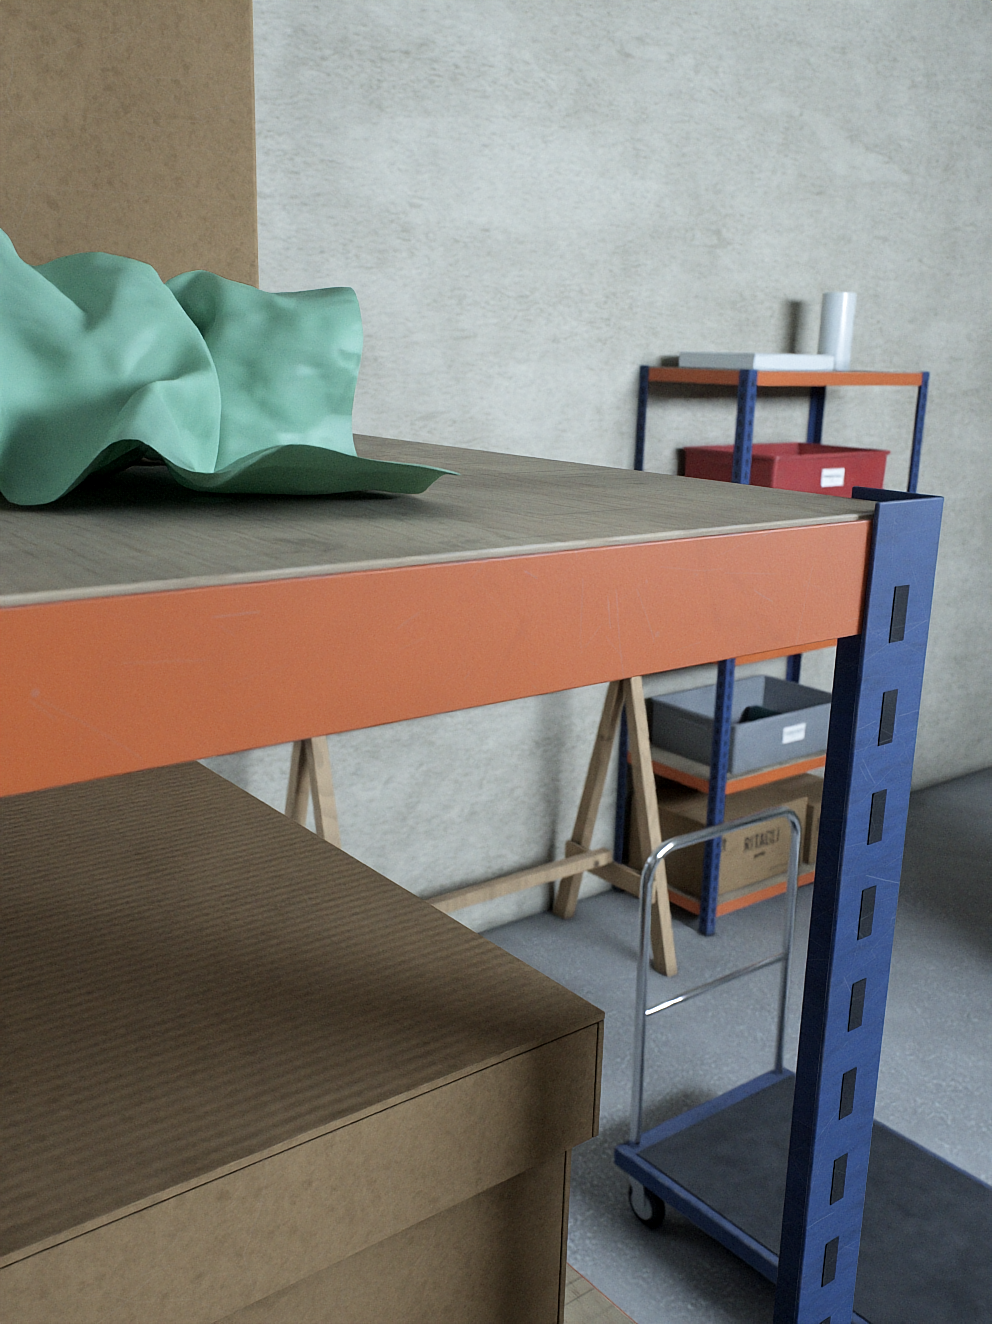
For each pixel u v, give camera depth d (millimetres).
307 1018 520
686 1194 2593
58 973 552
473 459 586
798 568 406
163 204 645
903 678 452
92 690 268
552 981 556
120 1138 440
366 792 3689
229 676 287
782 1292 556
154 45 626
